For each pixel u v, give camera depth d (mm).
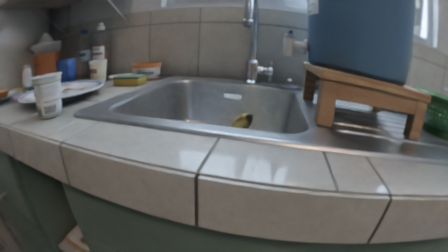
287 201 197
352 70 315
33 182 468
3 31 563
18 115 353
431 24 526
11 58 648
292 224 205
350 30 293
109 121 331
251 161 239
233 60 752
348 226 192
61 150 253
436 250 208
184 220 235
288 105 645
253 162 237
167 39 776
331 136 308
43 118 332
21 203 460
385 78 293
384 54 277
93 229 358
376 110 486
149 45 800
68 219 610
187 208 227
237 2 720
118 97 476
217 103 716
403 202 168
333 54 332
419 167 220
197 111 738
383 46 272
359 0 262
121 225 324
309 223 200
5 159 403
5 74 634
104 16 804
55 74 327
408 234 177
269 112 686
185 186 217
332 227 196
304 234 206
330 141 290
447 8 445
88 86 559
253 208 208
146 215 297
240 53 738
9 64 645
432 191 166
